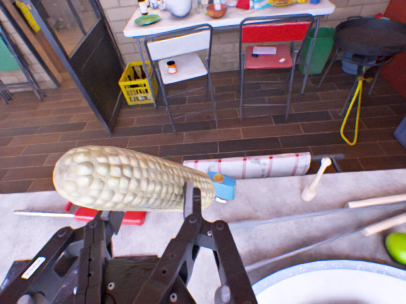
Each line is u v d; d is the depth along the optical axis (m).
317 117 1.797
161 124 1.942
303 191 0.381
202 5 1.709
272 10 1.476
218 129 1.824
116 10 1.956
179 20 1.535
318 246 0.333
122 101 2.226
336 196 0.383
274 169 0.478
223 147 1.684
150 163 0.149
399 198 0.347
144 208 0.151
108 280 0.114
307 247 0.315
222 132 1.795
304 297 0.282
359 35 1.670
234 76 2.345
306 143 1.625
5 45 2.072
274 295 0.281
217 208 0.391
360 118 1.738
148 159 0.151
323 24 2.062
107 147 0.130
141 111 2.100
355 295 0.280
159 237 0.367
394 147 1.520
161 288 0.103
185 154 1.677
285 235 0.348
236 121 1.866
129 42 2.176
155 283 0.106
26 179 1.675
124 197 0.128
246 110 1.949
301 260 0.322
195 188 0.178
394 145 1.531
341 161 1.488
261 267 0.321
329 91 2.008
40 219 0.413
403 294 0.269
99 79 1.813
